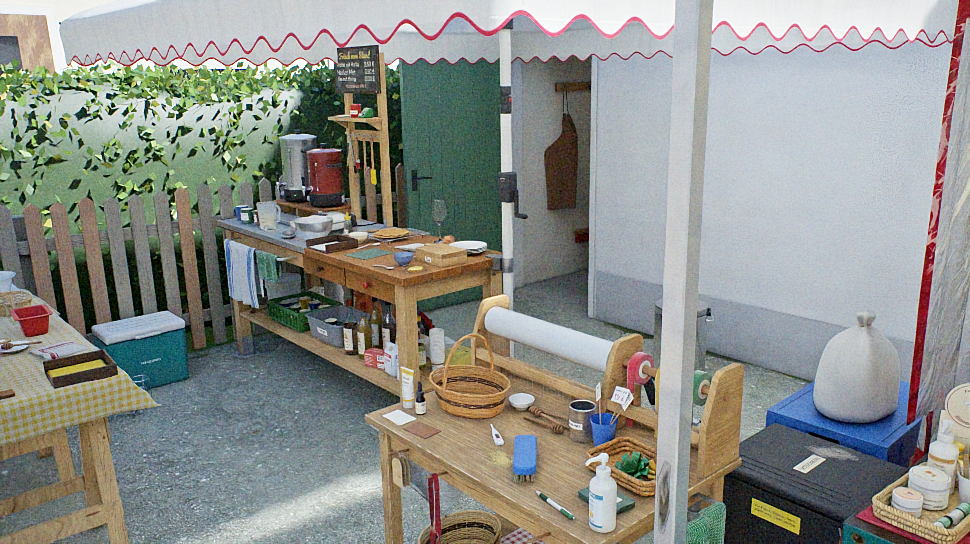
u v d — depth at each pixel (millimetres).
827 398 2597
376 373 3827
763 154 4367
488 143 5852
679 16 1083
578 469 1861
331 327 4183
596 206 5379
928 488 1641
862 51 3872
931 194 3750
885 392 2572
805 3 2093
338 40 1800
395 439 2152
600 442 1934
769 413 2705
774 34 2026
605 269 5420
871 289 4047
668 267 1175
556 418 2138
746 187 4483
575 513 1676
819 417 2641
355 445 3731
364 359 4020
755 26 1964
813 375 4368
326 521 3099
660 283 5077
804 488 1927
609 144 5193
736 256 4613
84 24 3250
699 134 1115
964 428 1878
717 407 1794
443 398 2276
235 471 3511
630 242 5207
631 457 1905
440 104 5546
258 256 4270
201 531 3053
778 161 4307
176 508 3221
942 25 2725
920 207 3798
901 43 3466
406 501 3231
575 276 6744
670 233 1161
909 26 2553
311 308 4680
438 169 5642
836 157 4061
